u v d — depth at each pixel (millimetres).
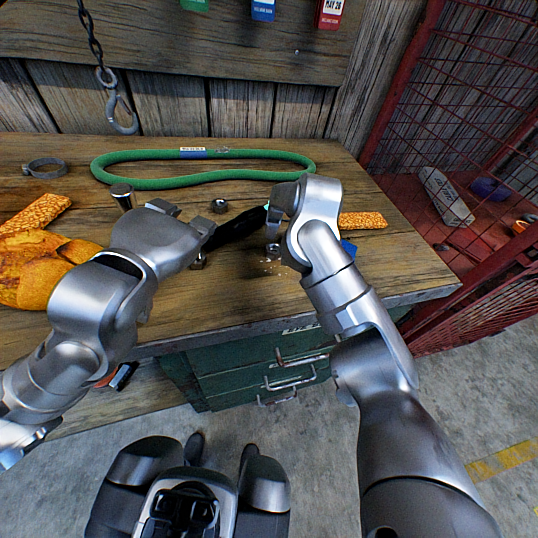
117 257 220
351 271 229
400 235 539
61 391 205
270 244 447
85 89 570
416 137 867
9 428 224
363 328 225
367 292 223
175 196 519
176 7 487
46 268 296
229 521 334
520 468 1103
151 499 337
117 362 208
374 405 197
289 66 607
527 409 1266
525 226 776
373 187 648
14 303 315
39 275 297
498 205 914
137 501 364
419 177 966
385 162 964
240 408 1092
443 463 135
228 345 446
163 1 478
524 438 1180
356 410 1150
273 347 523
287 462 997
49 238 321
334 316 225
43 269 296
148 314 297
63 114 595
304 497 941
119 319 186
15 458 223
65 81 553
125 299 190
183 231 266
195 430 1021
